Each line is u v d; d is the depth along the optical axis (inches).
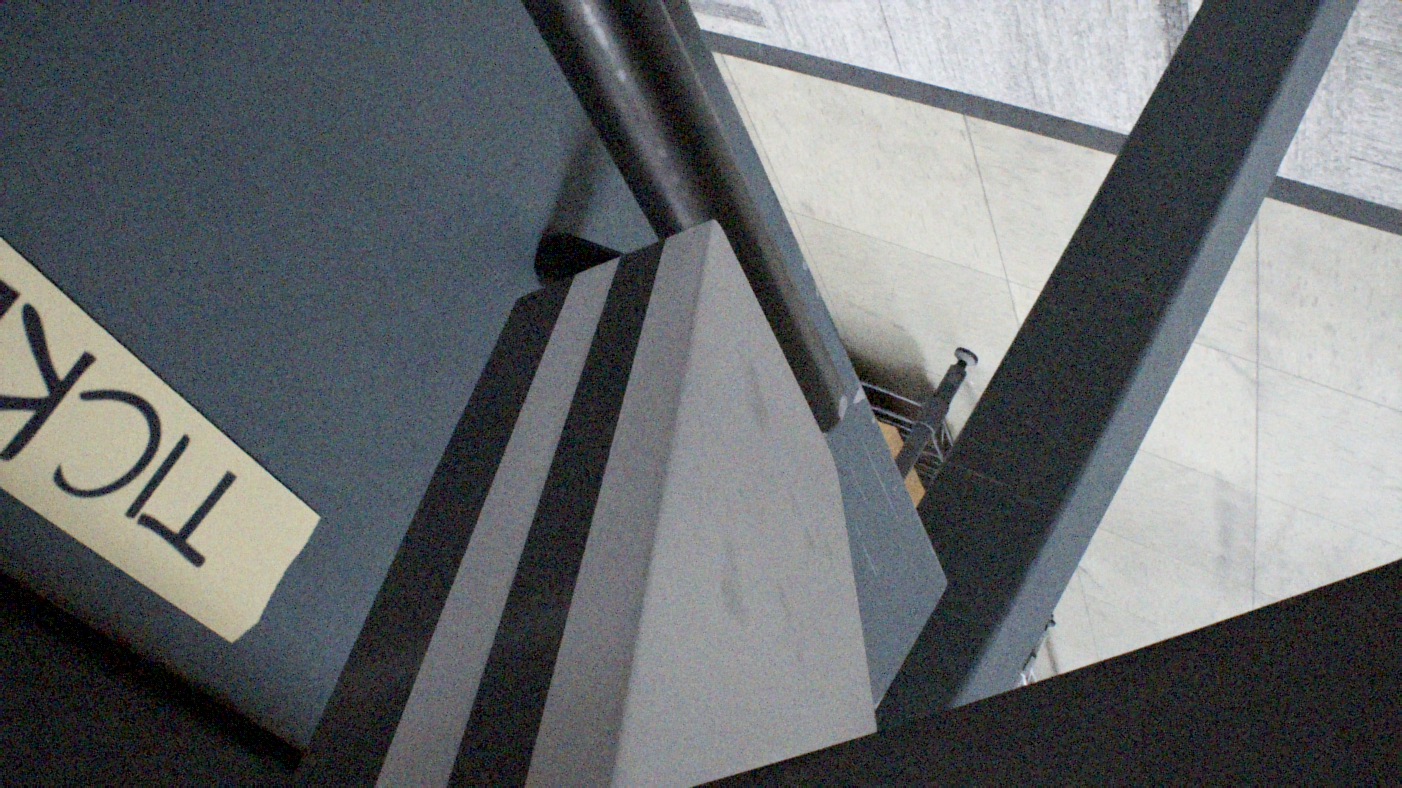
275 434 6.06
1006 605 16.52
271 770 7.62
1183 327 18.71
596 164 7.24
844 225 67.84
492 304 6.95
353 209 6.01
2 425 4.92
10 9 4.45
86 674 6.37
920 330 72.86
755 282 5.84
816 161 64.11
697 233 3.20
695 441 2.41
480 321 6.92
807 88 59.25
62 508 5.25
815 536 3.09
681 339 2.66
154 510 5.63
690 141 5.15
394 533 6.90
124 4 4.79
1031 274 61.79
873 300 73.00
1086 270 18.62
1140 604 88.01
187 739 7.03
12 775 6.18
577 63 4.75
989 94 52.39
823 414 6.71
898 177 61.26
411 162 6.20
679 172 5.22
